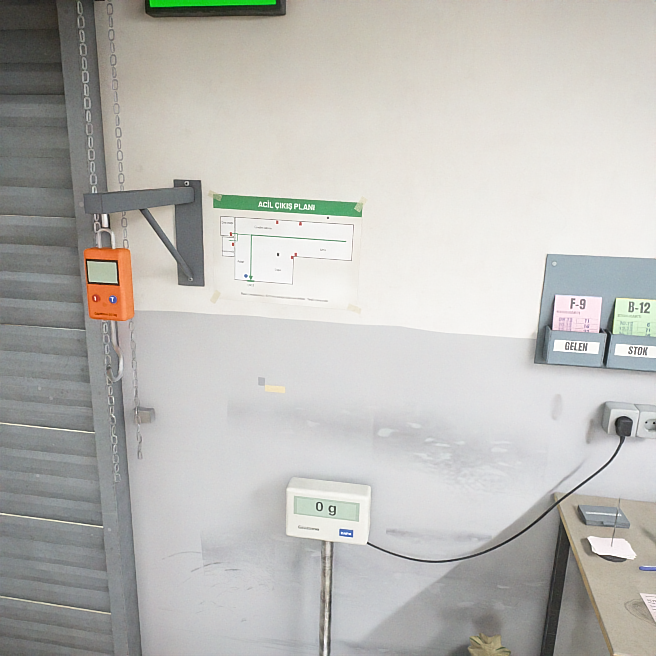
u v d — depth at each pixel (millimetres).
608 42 1399
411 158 1544
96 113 1628
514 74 1451
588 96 1436
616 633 1187
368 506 1671
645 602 1274
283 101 1562
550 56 1428
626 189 1475
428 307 1638
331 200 1608
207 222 1684
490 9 1424
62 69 1556
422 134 1524
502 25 1428
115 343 1325
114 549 1939
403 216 1586
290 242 1656
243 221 1664
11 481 1976
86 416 1869
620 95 1424
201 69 1577
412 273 1621
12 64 1648
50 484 1952
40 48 1617
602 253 1523
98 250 1253
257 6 1470
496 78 1460
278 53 1533
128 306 1289
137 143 1659
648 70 1400
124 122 1650
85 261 1262
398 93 1508
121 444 1893
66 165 1683
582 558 1416
